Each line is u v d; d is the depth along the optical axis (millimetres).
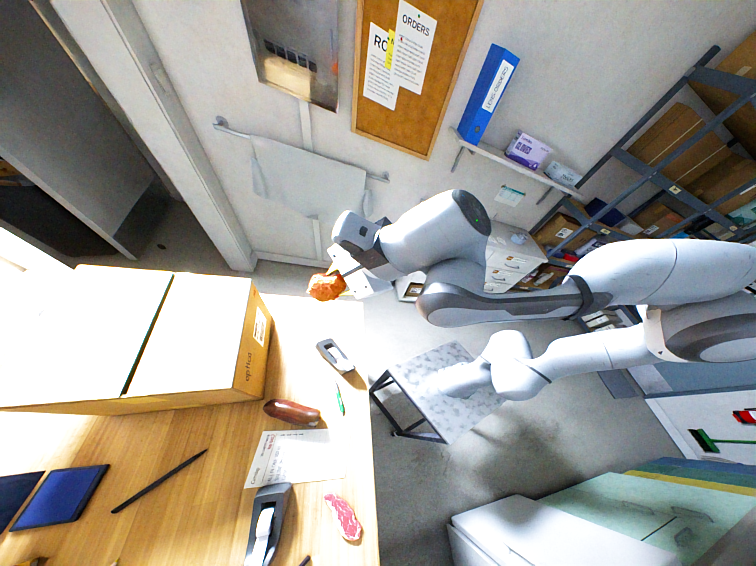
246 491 456
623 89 1053
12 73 890
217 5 725
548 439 1814
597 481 1573
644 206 1721
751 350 257
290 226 1541
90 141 1176
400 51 854
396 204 1479
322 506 485
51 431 409
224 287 479
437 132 1111
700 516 1022
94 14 625
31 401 296
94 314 372
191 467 447
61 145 1043
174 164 980
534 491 1531
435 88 964
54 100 1026
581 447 1890
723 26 902
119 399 333
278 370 605
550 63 942
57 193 1018
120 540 372
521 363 487
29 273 466
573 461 1782
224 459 471
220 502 435
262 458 492
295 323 697
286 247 1713
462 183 1396
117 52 689
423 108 1022
